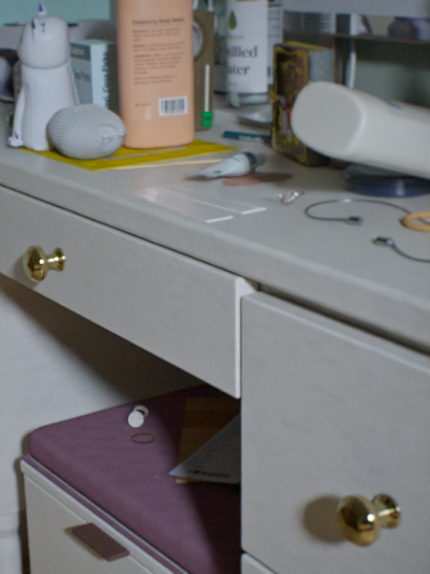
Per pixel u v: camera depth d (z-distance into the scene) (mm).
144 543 1095
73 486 1192
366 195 882
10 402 1359
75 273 1014
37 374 1365
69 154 1073
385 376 679
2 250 1148
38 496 1258
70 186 991
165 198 908
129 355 1416
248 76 1303
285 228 805
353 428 715
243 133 1129
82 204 977
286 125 1032
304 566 792
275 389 781
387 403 683
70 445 1212
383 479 699
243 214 850
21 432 1377
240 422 1235
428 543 675
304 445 764
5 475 1384
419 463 668
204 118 1188
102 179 995
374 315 677
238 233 799
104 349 1398
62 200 1009
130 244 918
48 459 1226
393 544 703
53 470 1225
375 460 703
